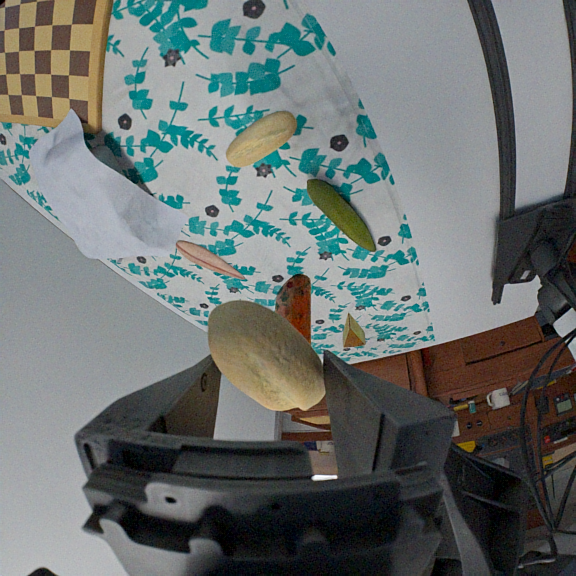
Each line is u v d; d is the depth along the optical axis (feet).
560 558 0.245
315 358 0.431
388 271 1.558
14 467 0.691
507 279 1.403
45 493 0.772
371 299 1.806
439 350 3.337
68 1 0.334
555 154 0.753
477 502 0.291
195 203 1.216
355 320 2.047
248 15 0.549
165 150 0.973
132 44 0.578
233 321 0.326
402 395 0.248
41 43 0.426
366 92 0.764
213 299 1.903
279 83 0.759
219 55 0.665
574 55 0.352
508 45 0.471
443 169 0.977
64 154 0.745
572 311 0.793
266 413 2.760
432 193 1.088
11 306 0.962
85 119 0.760
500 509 0.271
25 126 0.728
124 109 0.793
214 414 0.362
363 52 0.641
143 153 0.975
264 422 2.679
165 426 0.203
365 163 1.008
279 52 0.663
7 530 0.465
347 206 1.101
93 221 1.009
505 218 1.051
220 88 0.770
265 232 1.363
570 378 2.840
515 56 0.494
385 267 1.530
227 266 1.569
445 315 1.945
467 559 0.216
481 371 2.830
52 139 0.737
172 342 1.997
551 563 0.263
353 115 0.843
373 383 0.286
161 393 0.243
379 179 1.064
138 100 0.772
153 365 1.773
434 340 2.312
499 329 2.947
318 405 2.894
